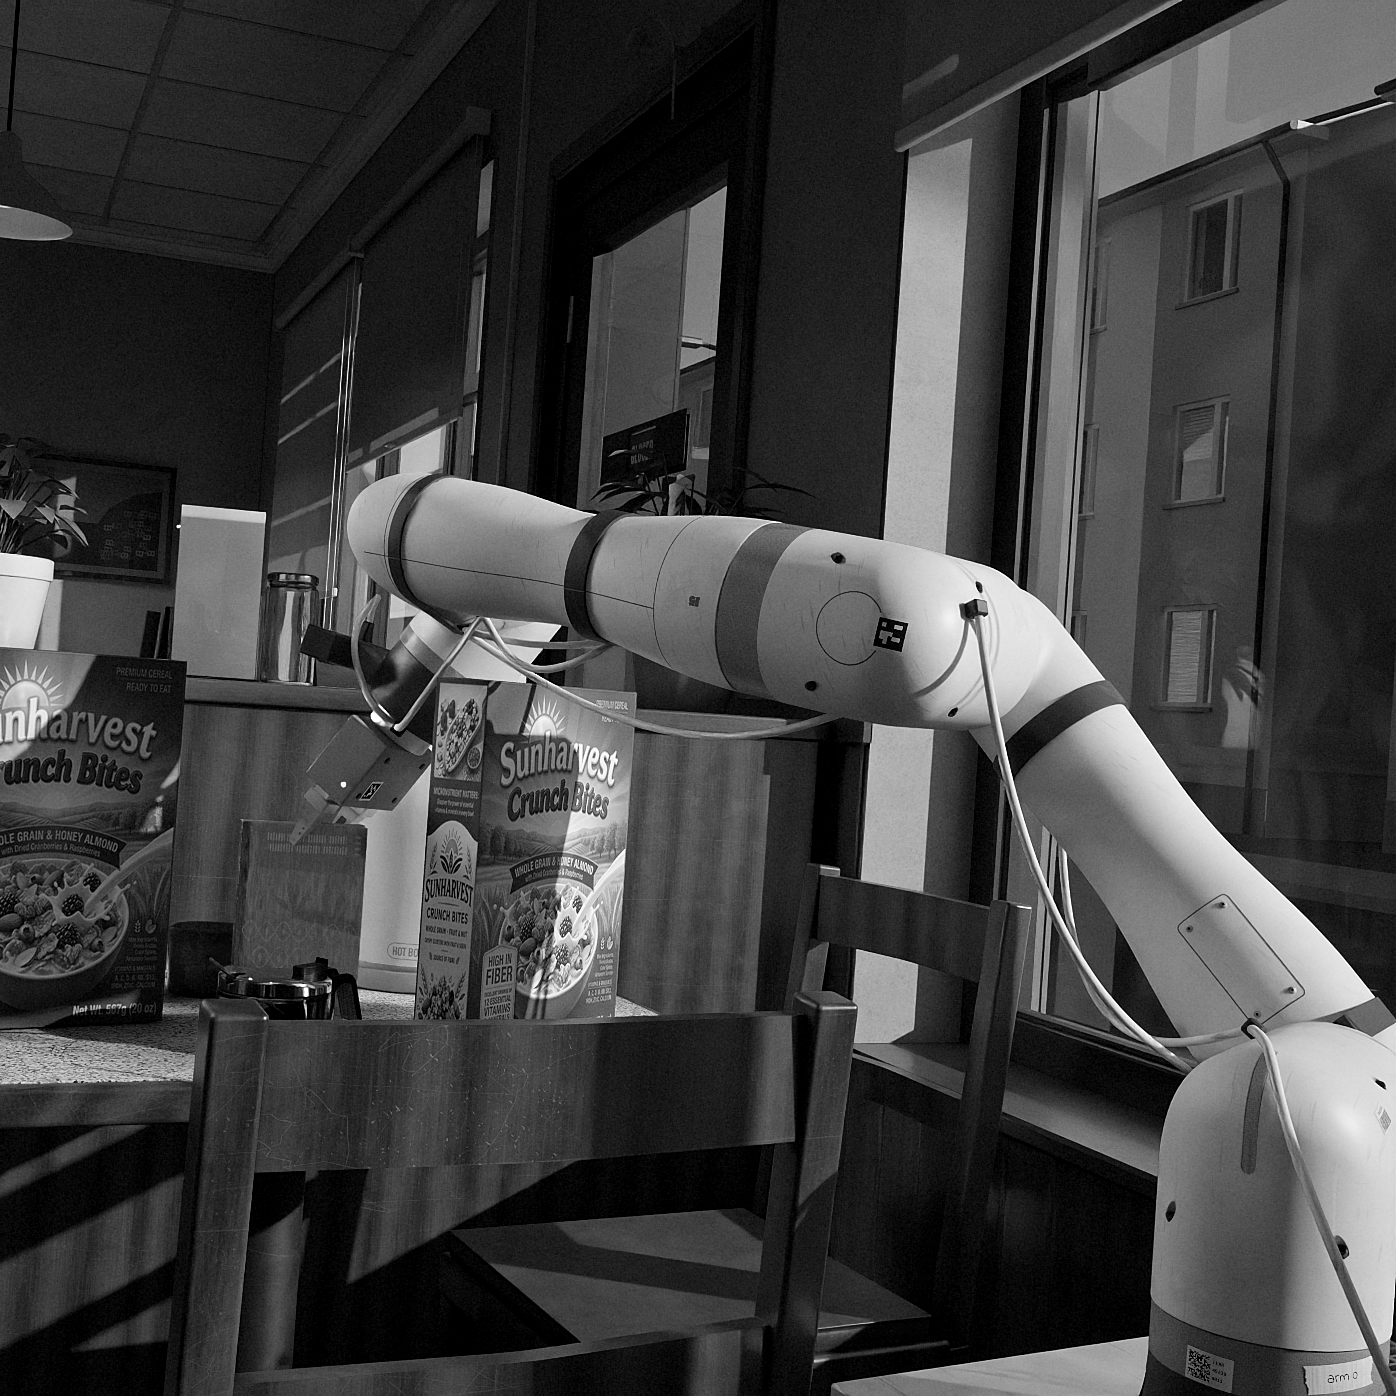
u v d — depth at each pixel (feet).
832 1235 7.808
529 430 12.851
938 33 7.414
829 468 8.356
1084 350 8.160
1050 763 4.173
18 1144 6.660
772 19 9.260
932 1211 7.056
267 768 6.997
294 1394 3.041
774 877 7.869
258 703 6.949
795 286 8.837
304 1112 2.981
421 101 16.779
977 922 5.832
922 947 6.145
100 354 23.454
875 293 8.045
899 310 7.776
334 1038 2.998
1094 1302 6.057
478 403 14.131
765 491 9.004
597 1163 7.563
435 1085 3.066
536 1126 3.136
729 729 7.737
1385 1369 2.963
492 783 4.575
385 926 5.534
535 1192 7.457
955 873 7.931
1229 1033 3.695
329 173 20.053
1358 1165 3.222
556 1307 5.406
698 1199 7.749
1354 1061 3.455
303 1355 7.088
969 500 7.930
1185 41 6.536
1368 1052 3.569
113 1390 6.806
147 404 23.695
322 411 19.802
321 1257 7.110
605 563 4.162
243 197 21.442
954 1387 3.756
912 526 7.818
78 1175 6.745
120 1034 4.584
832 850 8.051
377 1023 3.042
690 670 4.095
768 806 7.852
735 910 7.797
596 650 4.439
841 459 8.248
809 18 8.895
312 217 21.512
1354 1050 3.532
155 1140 6.853
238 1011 2.909
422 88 16.565
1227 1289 3.254
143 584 23.710
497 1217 7.394
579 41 12.369
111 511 23.485
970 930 5.868
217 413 24.051
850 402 8.202
